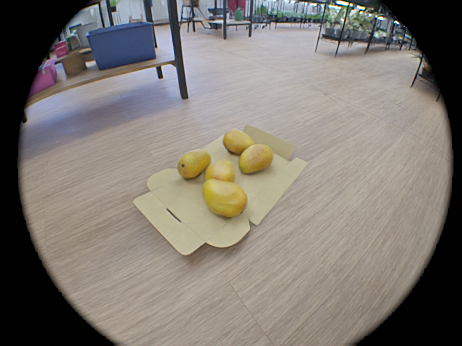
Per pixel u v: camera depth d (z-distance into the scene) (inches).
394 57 110.10
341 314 15.77
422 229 21.89
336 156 32.67
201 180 27.81
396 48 150.37
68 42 68.30
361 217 23.70
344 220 23.42
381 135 38.18
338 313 15.87
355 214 24.05
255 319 15.80
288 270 19.08
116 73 36.84
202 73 63.12
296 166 30.40
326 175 29.25
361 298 16.68
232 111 43.71
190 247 18.80
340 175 29.29
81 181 27.21
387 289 16.99
